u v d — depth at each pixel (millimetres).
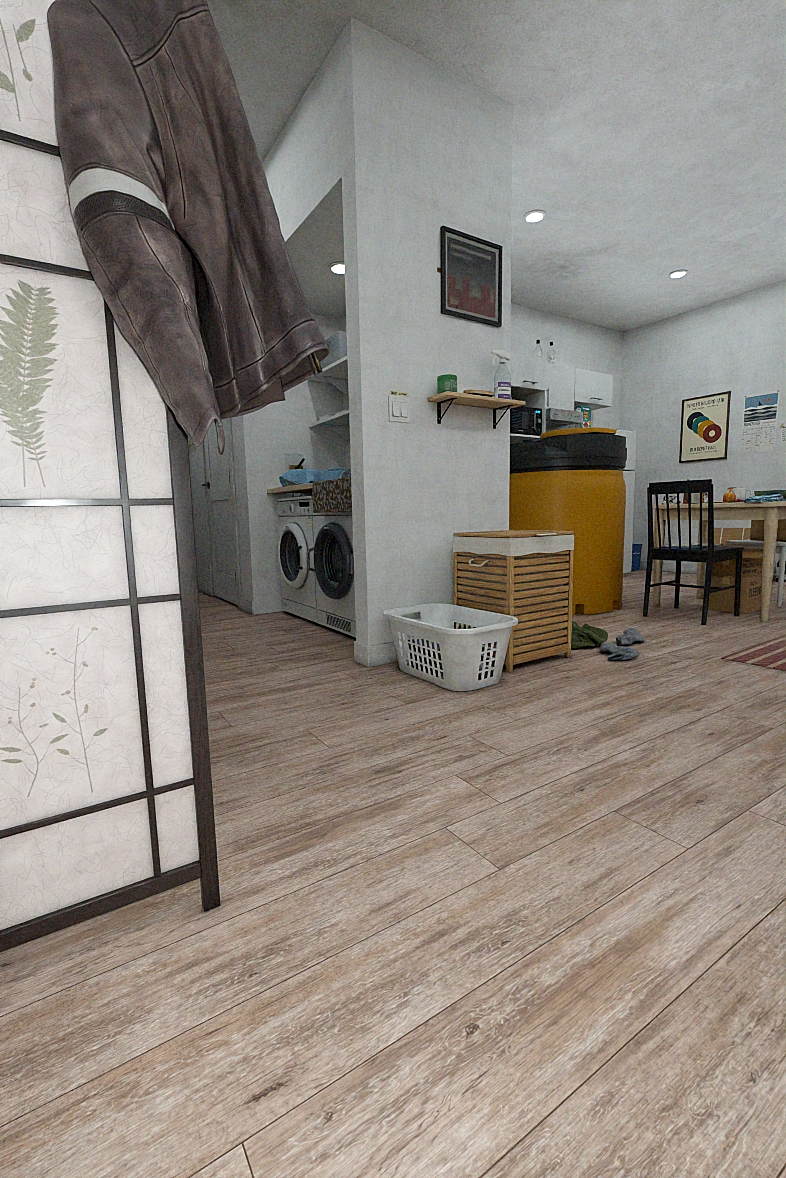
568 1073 686
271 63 2395
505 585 2367
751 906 965
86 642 840
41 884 840
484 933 916
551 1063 699
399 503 2539
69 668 831
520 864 1093
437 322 2554
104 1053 725
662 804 1302
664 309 5482
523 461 3657
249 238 900
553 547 2459
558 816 1261
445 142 2478
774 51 2390
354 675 2396
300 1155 605
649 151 3043
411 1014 771
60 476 800
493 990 807
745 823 1216
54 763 833
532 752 1596
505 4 2140
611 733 1718
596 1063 698
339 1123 635
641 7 2166
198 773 947
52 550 804
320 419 4019
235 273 905
